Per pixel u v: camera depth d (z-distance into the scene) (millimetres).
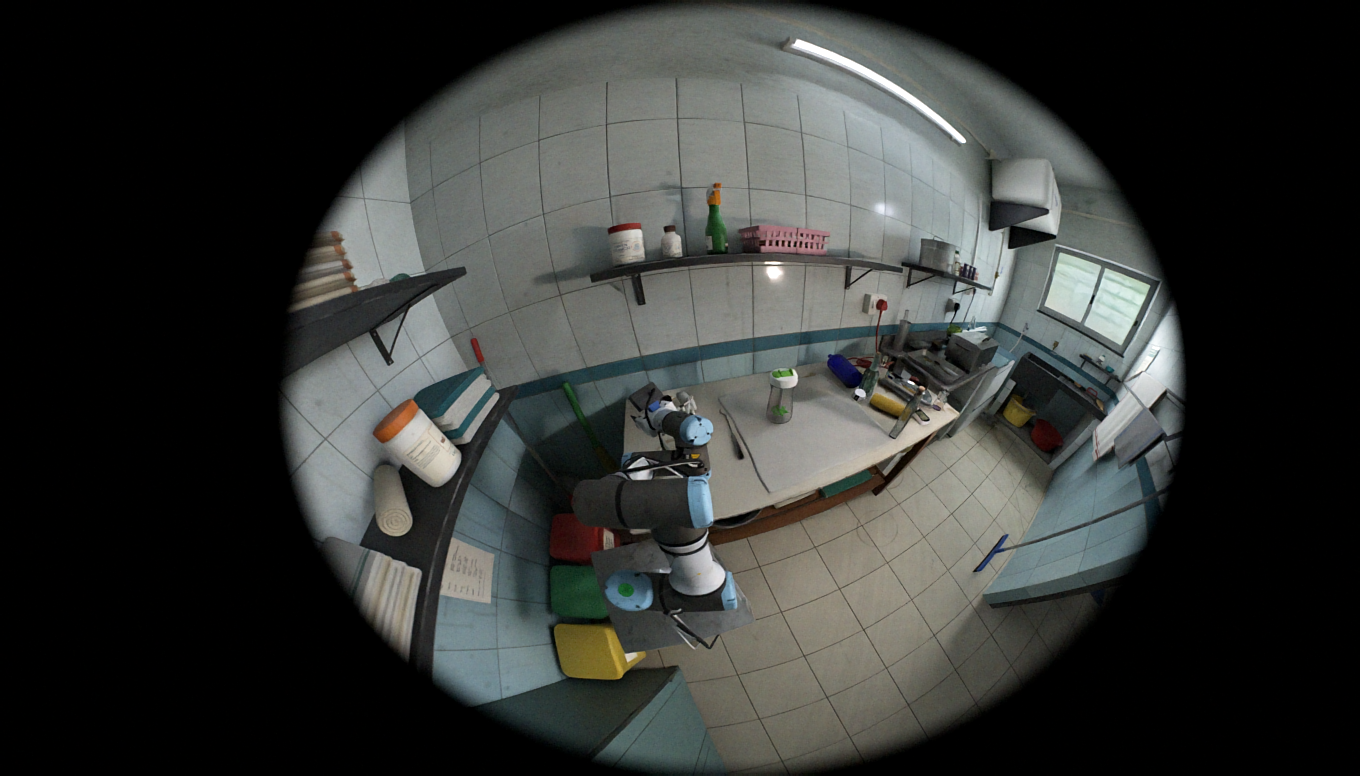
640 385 861
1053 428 961
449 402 261
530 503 719
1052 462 798
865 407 758
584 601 468
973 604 364
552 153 250
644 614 305
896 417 687
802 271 745
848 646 425
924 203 598
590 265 541
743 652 474
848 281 807
